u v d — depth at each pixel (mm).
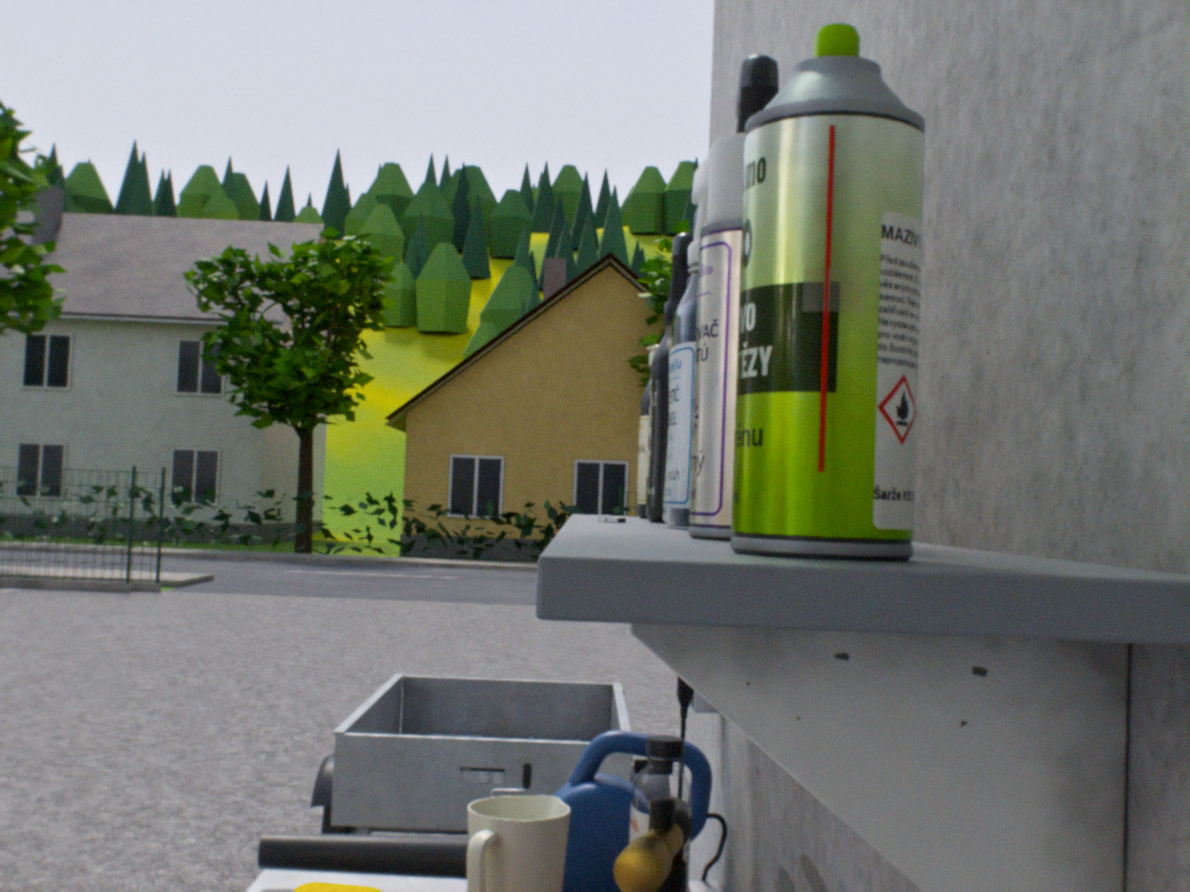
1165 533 461
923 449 795
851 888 946
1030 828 481
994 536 651
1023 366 618
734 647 483
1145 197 489
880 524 446
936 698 483
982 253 691
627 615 393
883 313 449
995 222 671
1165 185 473
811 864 1104
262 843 1601
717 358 646
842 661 483
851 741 482
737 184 649
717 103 2264
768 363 456
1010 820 481
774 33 1556
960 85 746
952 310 744
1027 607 395
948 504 736
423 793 3948
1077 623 395
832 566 396
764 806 1384
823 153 449
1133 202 500
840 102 449
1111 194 522
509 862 1400
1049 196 593
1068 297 564
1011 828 481
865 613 394
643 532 761
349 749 3951
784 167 456
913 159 460
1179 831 441
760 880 1391
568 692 5284
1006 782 482
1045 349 590
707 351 652
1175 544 453
